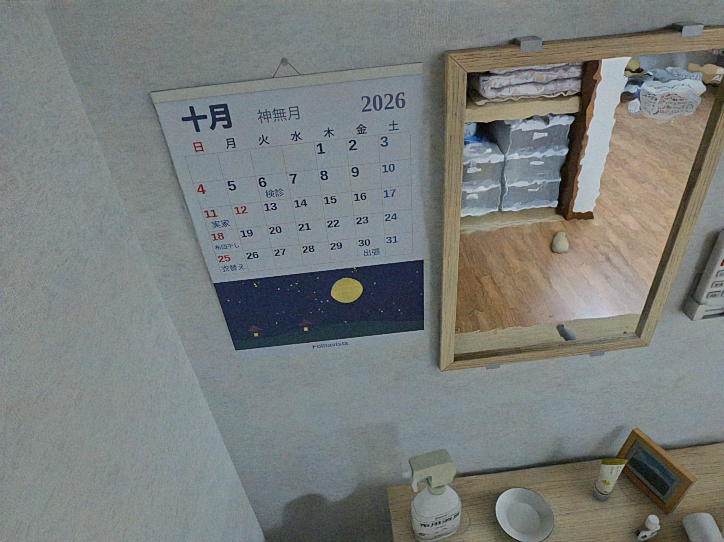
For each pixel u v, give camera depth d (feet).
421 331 2.584
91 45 1.678
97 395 1.675
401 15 1.704
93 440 1.616
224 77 1.779
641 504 3.151
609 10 1.745
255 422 2.967
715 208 2.300
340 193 2.078
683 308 2.673
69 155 1.668
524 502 3.204
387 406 2.976
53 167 1.565
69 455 1.476
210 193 2.030
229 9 1.649
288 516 3.662
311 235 2.190
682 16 1.775
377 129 1.926
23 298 1.352
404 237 2.235
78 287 1.635
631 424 3.312
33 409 1.339
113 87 1.766
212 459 2.804
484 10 1.715
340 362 2.714
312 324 2.501
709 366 3.009
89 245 1.736
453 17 1.720
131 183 1.992
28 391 1.328
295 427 3.027
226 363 2.648
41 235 1.465
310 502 3.567
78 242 1.666
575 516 3.129
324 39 1.730
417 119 1.914
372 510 3.708
